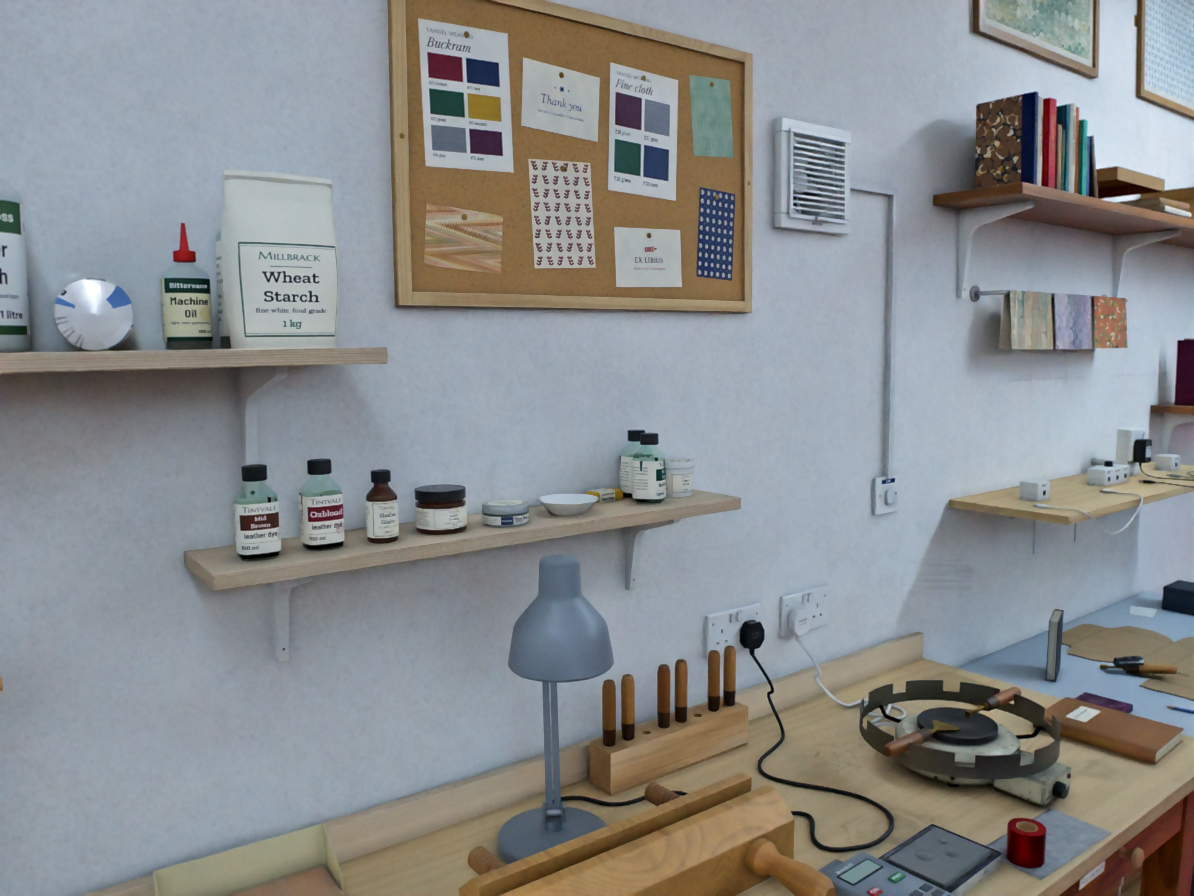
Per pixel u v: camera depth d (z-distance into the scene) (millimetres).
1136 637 2475
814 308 1860
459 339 1387
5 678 1061
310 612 1282
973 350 2222
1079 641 2455
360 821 1312
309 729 1295
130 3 1080
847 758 1617
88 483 1100
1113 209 2152
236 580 1061
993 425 2305
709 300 1661
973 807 1430
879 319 1990
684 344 1658
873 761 1602
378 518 1202
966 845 1275
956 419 2201
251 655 1237
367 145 1275
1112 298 2484
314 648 1290
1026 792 1432
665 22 1572
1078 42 2407
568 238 1474
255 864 1195
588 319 1526
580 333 1519
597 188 1501
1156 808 1419
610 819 1418
